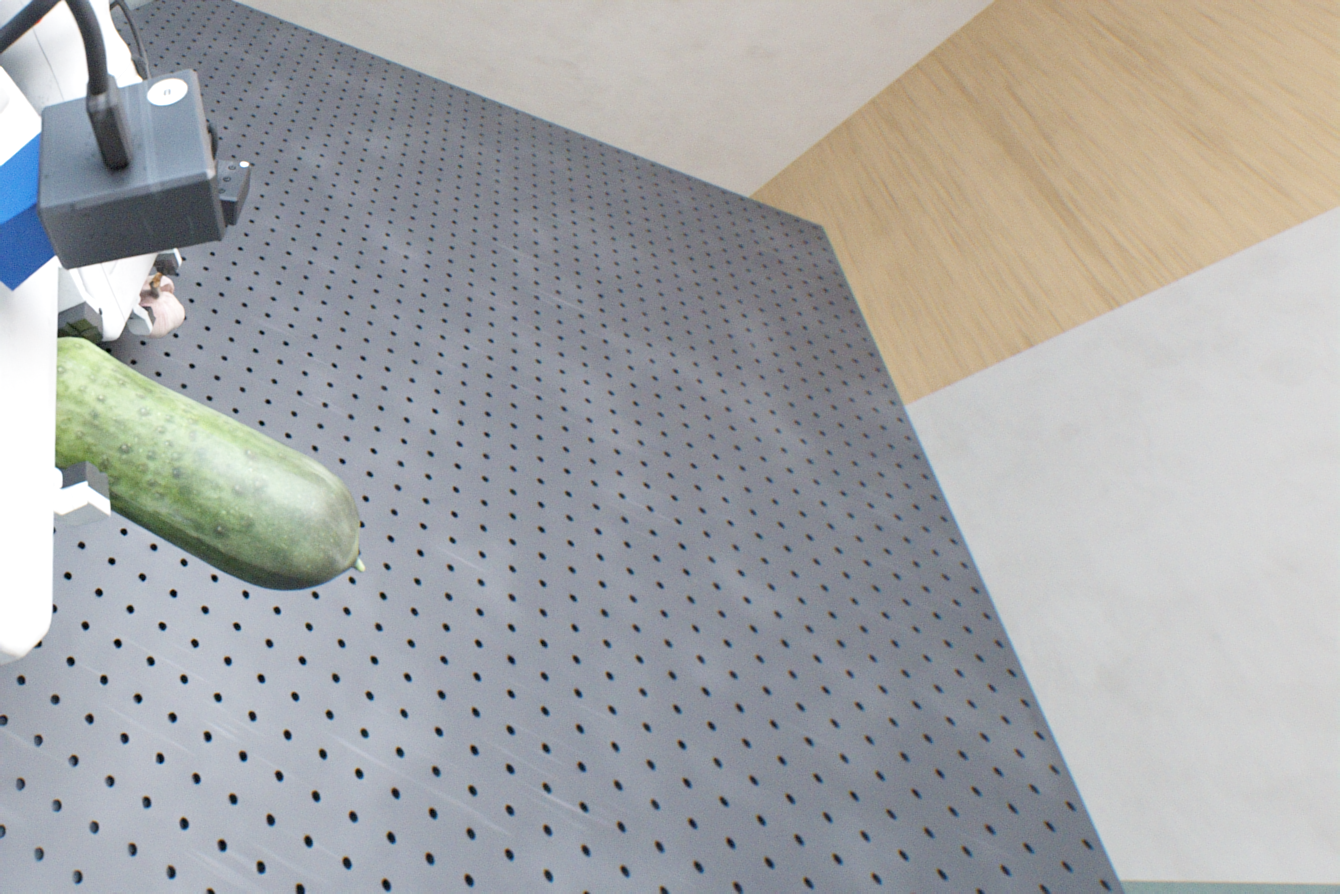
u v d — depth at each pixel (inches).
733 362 30.18
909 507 26.67
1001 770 20.77
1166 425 26.57
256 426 23.96
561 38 51.81
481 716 19.23
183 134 6.36
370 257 30.48
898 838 19.07
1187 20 31.76
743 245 36.00
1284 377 24.34
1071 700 25.71
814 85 47.47
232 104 36.20
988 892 18.60
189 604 19.80
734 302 32.85
